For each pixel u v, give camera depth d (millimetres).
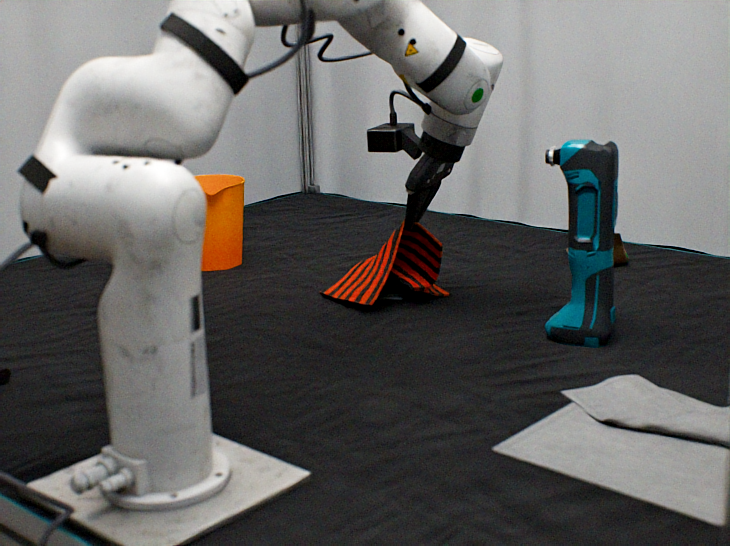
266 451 1121
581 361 1343
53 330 1524
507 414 1193
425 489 1029
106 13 1954
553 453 1093
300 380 1310
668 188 1838
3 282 1770
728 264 1741
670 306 1542
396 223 2086
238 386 1298
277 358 1387
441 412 1204
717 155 1756
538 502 998
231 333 1487
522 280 1690
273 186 2354
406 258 1613
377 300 1612
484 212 2101
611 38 1838
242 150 2260
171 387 973
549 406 1211
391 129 1503
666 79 1790
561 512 978
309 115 2347
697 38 1744
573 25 1888
